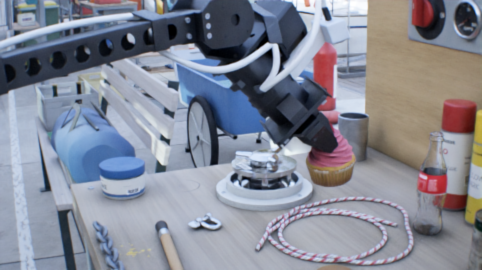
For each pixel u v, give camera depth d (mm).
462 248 924
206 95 3571
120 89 3001
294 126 714
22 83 531
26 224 3002
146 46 619
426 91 1238
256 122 3296
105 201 1153
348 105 2839
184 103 4108
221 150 4232
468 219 1010
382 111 1402
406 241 961
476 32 1054
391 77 1352
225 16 665
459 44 1116
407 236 979
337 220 1053
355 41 9212
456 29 1103
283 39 735
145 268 891
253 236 998
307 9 10044
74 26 600
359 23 9132
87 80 6058
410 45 1269
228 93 3207
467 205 1014
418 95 1265
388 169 1310
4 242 2790
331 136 738
